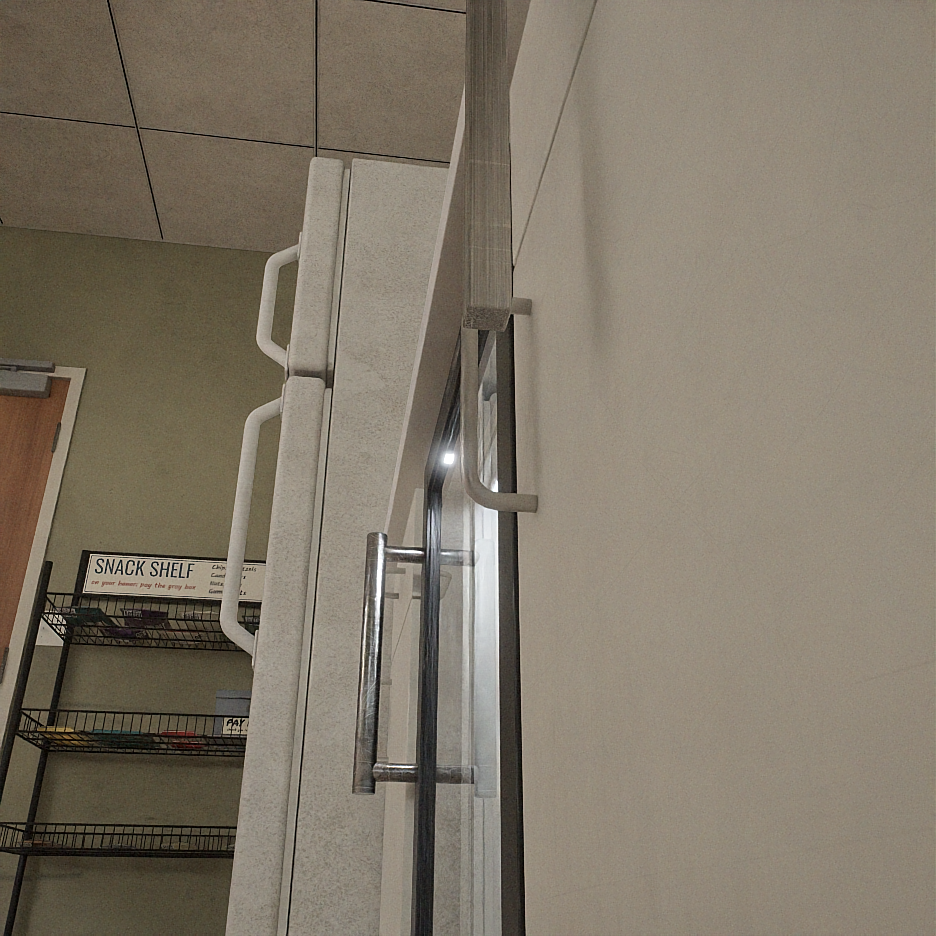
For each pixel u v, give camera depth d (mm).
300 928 1178
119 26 2768
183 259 3649
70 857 2675
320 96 3001
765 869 166
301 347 1560
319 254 1651
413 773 861
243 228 3588
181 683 2935
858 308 148
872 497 141
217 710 2583
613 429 281
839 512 150
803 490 162
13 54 2863
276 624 1346
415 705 960
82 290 3519
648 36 274
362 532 1428
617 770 254
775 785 164
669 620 223
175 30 2779
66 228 3597
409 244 1690
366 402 1531
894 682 132
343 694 1316
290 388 1523
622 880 243
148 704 2892
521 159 488
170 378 3408
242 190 3397
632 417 263
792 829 157
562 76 396
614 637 265
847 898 140
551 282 389
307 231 1671
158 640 2984
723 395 200
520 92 507
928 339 130
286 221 3549
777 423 174
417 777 861
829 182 160
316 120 3102
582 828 284
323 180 1727
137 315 3506
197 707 2910
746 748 177
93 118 3093
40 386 3255
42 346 3389
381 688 1327
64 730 2481
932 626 124
